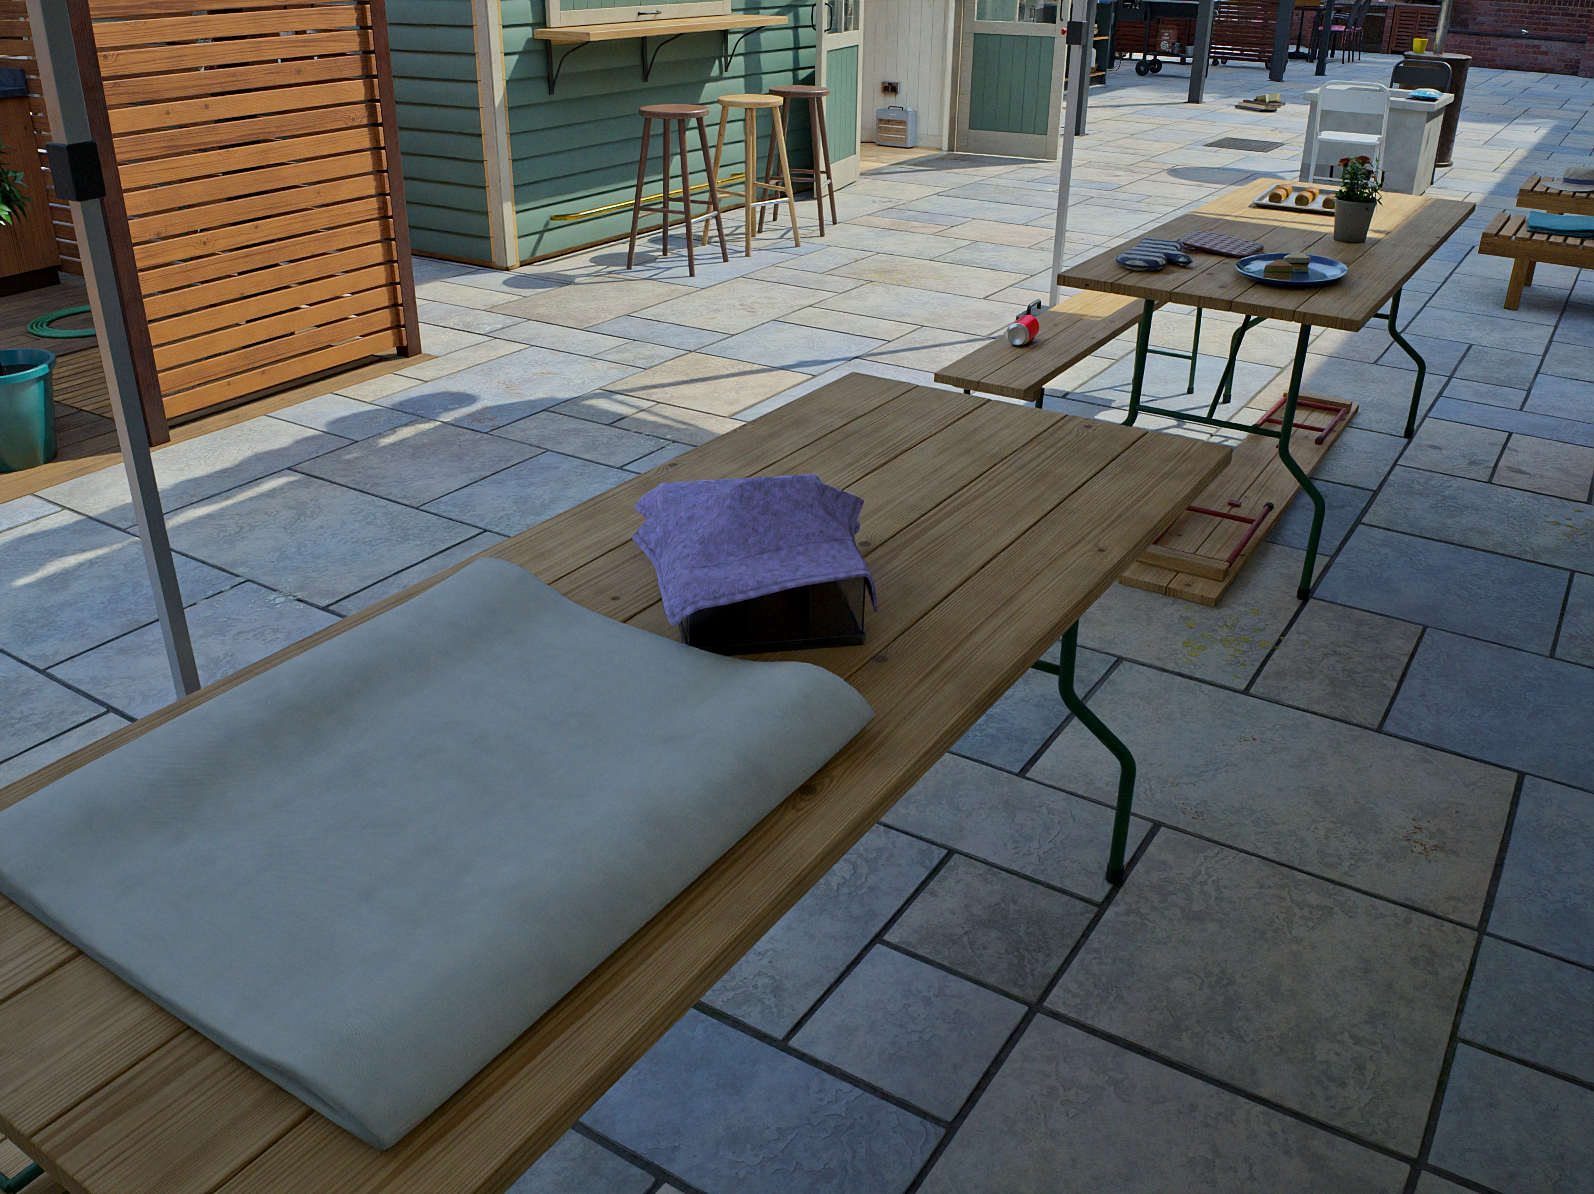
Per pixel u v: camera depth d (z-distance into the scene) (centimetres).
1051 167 939.1
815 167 701.8
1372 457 419.4
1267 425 437.4
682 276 628.7
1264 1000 203.8
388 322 496.6
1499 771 260.5
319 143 450.4
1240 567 340.2
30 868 108.8
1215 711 280.8
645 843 110.7
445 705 134.0
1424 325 566.7
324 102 447.8
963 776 258.6
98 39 376.5
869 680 142.5
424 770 123.6
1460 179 935.0
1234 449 424.2
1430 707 282.4
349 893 107.5
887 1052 194.4
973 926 219.5
